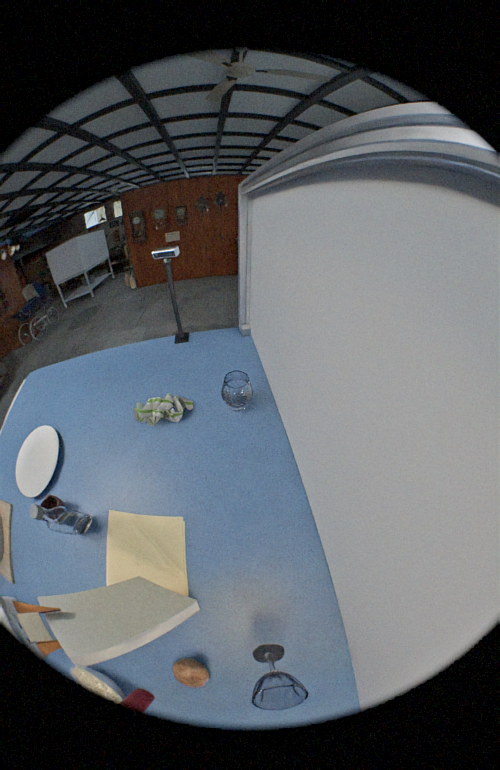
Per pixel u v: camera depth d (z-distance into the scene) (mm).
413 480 124
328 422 283
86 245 2851
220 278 3757
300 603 227
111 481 387
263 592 250
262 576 276
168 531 327
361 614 137
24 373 1865
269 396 584
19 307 1969
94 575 213
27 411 487
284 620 200
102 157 1080
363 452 202
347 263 173
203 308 2770
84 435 462
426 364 110
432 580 62
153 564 269
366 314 169
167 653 110
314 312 274
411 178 51
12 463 327
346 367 222
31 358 2127
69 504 317
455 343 81
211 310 2721
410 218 77
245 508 378
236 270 3887
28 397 537
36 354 2194
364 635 101
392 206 86
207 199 2558
